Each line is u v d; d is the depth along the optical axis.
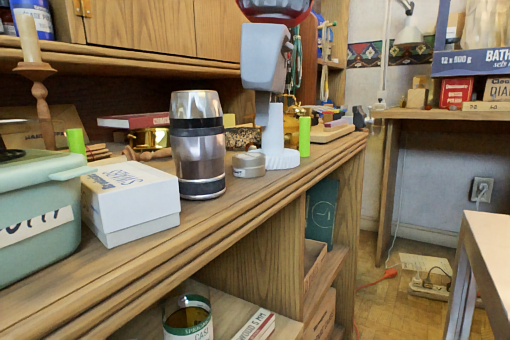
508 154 1.334
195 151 0.283
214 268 0.639
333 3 1.532
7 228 0.162
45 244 0.183
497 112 0.972
